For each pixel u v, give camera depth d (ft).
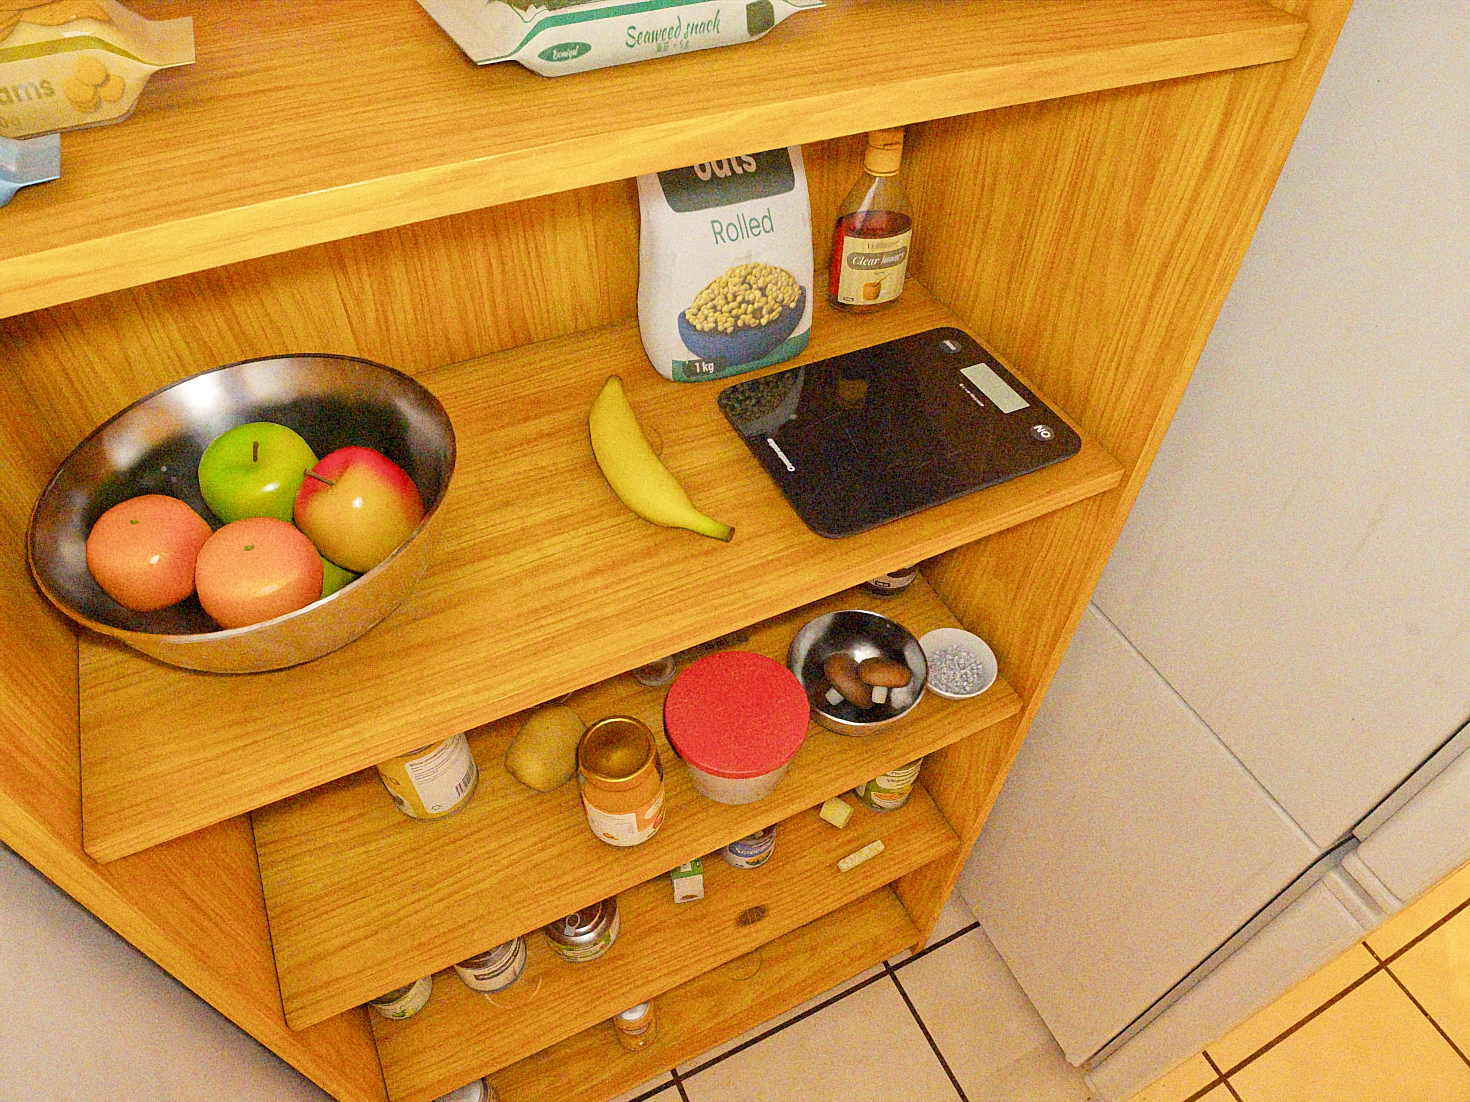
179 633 1.695
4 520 1.607
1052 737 3.379
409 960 2.314
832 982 4.164
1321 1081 4.111
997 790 3.299
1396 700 2.041
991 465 2.046
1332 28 1.436
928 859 3.566
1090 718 3.132
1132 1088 3.618
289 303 2.078
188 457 1.861
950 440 2.100
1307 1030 4.264
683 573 1.909
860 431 2.114
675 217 2.060
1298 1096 4.070
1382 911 2.293
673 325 2.200
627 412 2.101
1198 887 2.878
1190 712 2.685
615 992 3.196
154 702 1.672
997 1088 4.100
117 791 1.550
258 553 1.493
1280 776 2.430
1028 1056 4.192
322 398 1.918
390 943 2.341
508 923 2.385
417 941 2.347
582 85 1.161
